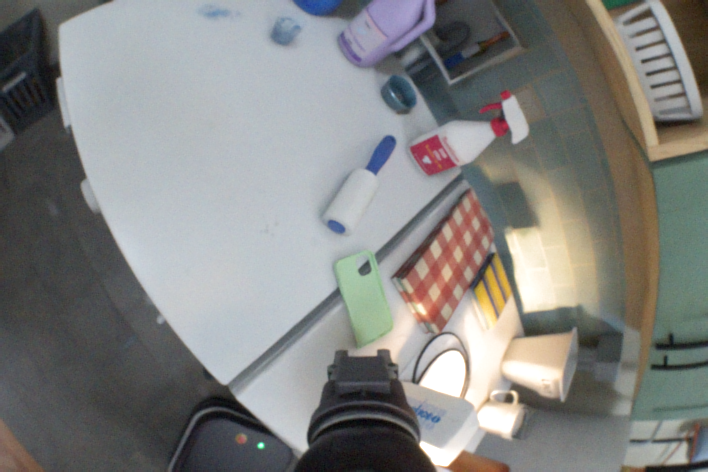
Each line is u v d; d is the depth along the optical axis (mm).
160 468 758
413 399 399
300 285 394
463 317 610
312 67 457
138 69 269
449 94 664
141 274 266
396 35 429
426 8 371
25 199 577
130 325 887
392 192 528
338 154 466
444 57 570
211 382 1062
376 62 528
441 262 527
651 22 121
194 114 325
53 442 396
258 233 368
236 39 369
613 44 167
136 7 249
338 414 129
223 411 915
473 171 752
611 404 736
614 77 252
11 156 492
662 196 207
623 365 639
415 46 578
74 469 411
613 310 612
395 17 391
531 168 625
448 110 695
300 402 361
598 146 466
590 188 531
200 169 328
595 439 538
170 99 303
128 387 808
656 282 269
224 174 348
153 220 283
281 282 378
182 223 307
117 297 871
